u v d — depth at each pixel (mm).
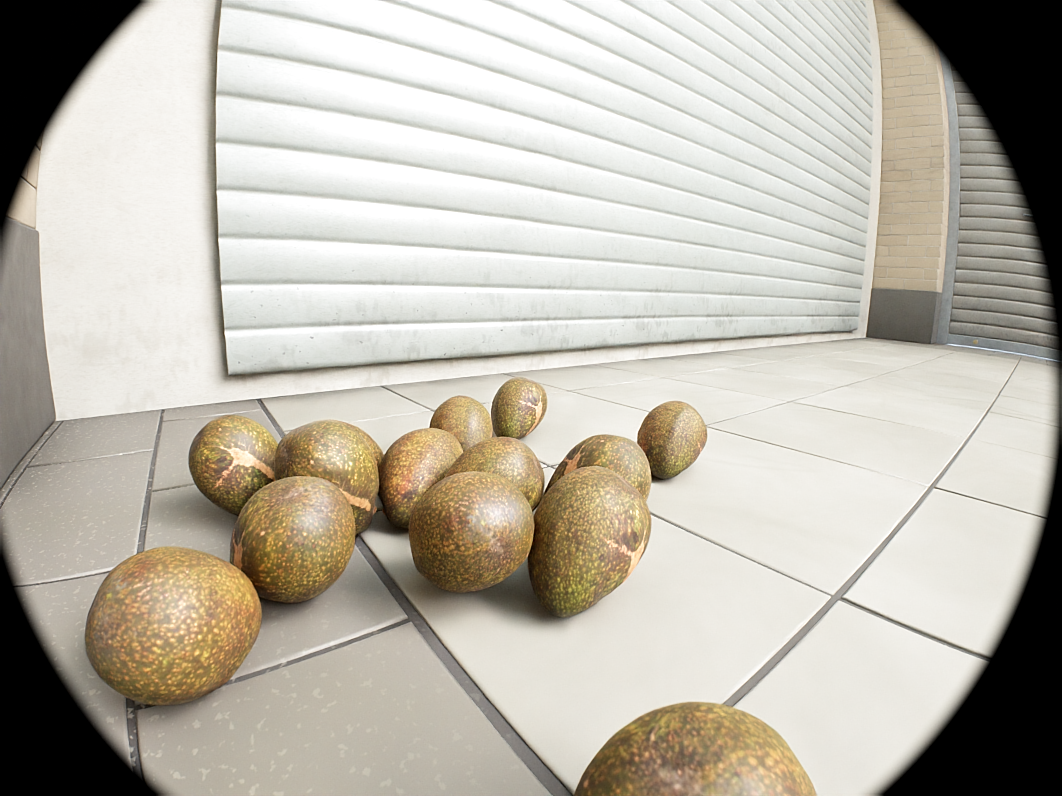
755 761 104
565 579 264
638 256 1320
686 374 1190
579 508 275
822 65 1834
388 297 917
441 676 233
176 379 749
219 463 356
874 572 319
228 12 658
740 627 269
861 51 2101
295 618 270
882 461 553
